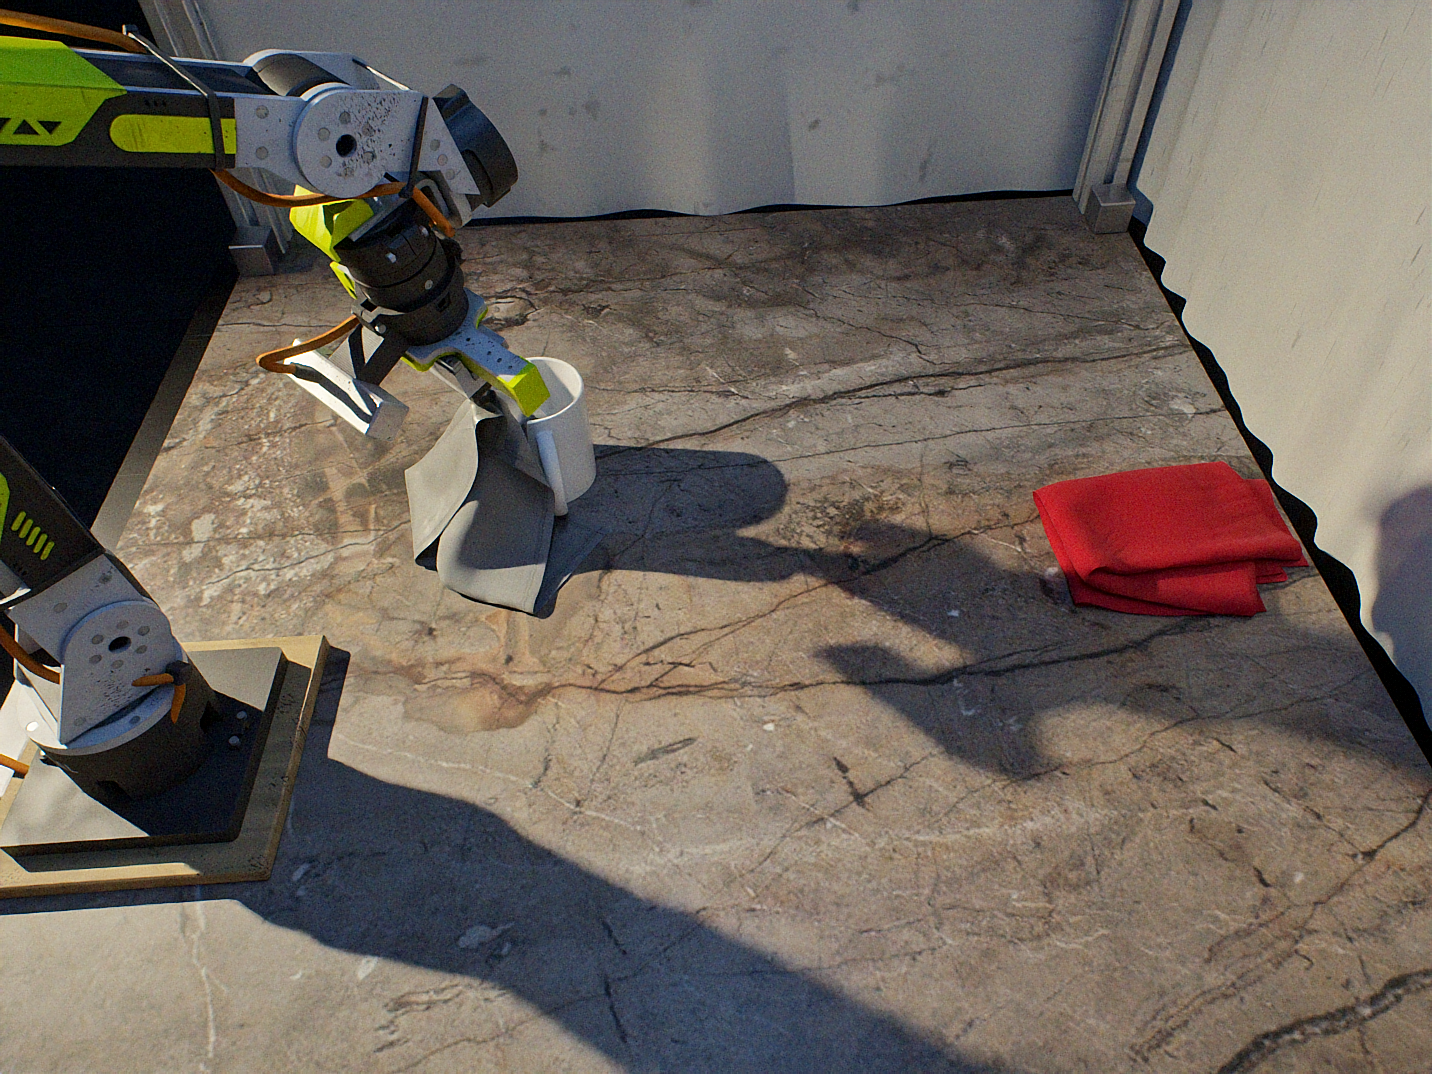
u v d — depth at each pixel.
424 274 0.636
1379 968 0.617
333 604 0.818
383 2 1.013
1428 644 0.721
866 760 0.714
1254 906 0.642
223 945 0.644
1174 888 0.650
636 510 0.877
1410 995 0.607
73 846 0.666
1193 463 0.895
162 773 0.670
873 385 0.975
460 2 1.017
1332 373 0.794
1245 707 0.734
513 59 1.056
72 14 3.357
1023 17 1.053
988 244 1.124
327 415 0.968
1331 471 0.826
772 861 0.668
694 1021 0.605
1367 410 0.778
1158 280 2.274
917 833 0.678
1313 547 1.081
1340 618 0.783
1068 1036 0.595
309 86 0.540
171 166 0.496
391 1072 0.593
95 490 1.934
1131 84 1.059
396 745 0.732
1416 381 0.710
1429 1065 0.583
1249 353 0.919
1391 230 0.736
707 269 1.109
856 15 1.033
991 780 0.701
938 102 1.108
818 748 0.721
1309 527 1.066
